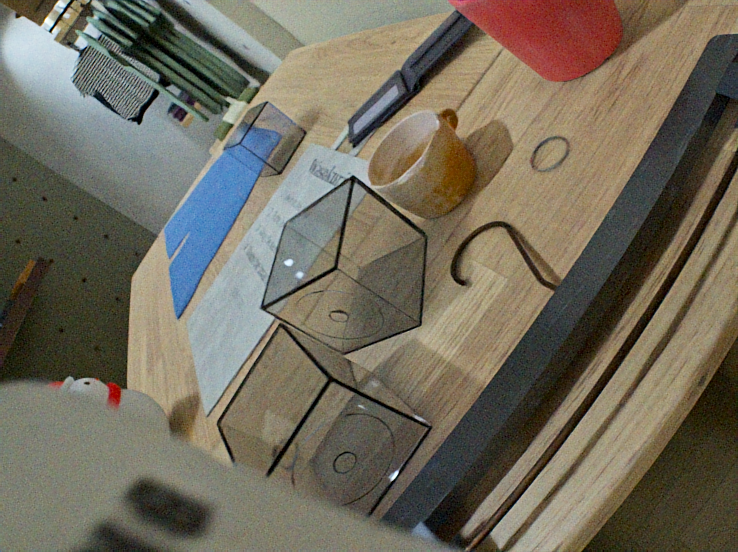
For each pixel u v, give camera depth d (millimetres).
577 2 276
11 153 2579
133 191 4434
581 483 197
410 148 393
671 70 265
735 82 196
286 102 921
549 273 268
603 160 276
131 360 839
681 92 230
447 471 229
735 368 894
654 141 231
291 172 666
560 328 223
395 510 240
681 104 227
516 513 212
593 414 209
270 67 1619
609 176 267
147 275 1091
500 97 390
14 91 3652
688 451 891
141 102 3674
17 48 3530
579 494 195
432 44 506
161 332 771
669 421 186
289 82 1001
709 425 883
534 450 222
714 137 223
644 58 287
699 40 256
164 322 785
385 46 669
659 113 259
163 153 4431
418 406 292
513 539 205
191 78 1665
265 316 498
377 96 558
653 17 297
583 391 219
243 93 1597
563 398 225
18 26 3465
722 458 829
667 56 272
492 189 341
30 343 2312
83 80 3412
